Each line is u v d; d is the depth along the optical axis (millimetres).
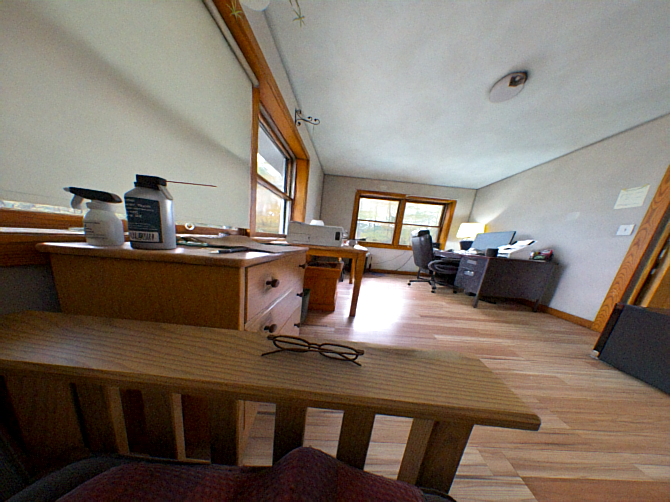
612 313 999
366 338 1050
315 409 590
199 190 732
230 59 797
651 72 996
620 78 1042
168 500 145
